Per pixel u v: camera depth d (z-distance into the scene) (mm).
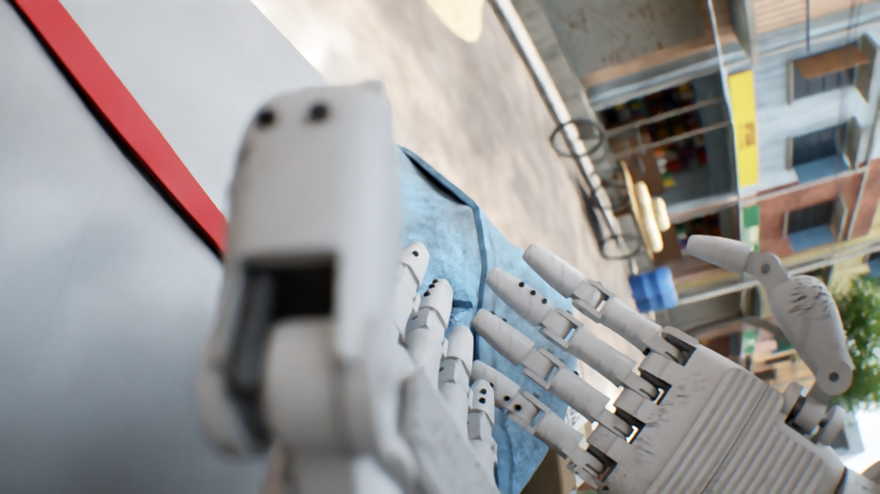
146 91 172
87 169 145
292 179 52
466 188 3388
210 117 201
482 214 306
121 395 138
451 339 193
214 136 201
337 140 54
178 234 174
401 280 161
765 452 161
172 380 157
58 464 113
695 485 166
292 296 53
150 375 149
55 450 113
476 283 288
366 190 52
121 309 146
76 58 141
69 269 133
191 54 197
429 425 79
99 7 156
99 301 140
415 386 83
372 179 54
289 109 58
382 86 83
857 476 142
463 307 270
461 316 266
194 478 152
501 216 3895
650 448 185
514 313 307
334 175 52
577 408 211
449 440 84
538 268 232
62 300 128
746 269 185
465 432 144
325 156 53
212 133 200
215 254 188
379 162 56
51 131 134
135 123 159
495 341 224
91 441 124
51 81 136
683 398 189
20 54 126
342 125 55
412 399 79
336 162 52
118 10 164
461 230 284
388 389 51
